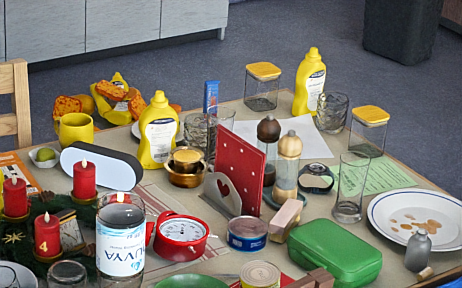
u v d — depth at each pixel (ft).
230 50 16.185
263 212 7.299
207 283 6.223
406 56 16.010
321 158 8.086
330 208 7.407
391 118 14.350
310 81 8.537
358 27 17.513
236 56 15.982
